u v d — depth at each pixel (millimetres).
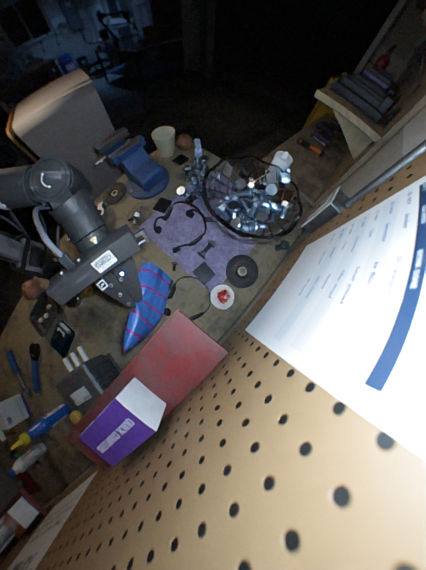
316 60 3484
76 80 424
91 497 108
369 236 114
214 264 487
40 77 1649
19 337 393
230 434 91
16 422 266
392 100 176
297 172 609
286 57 3048
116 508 71
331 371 70
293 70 2679
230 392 145
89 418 200
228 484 53
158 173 470
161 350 237
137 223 501
